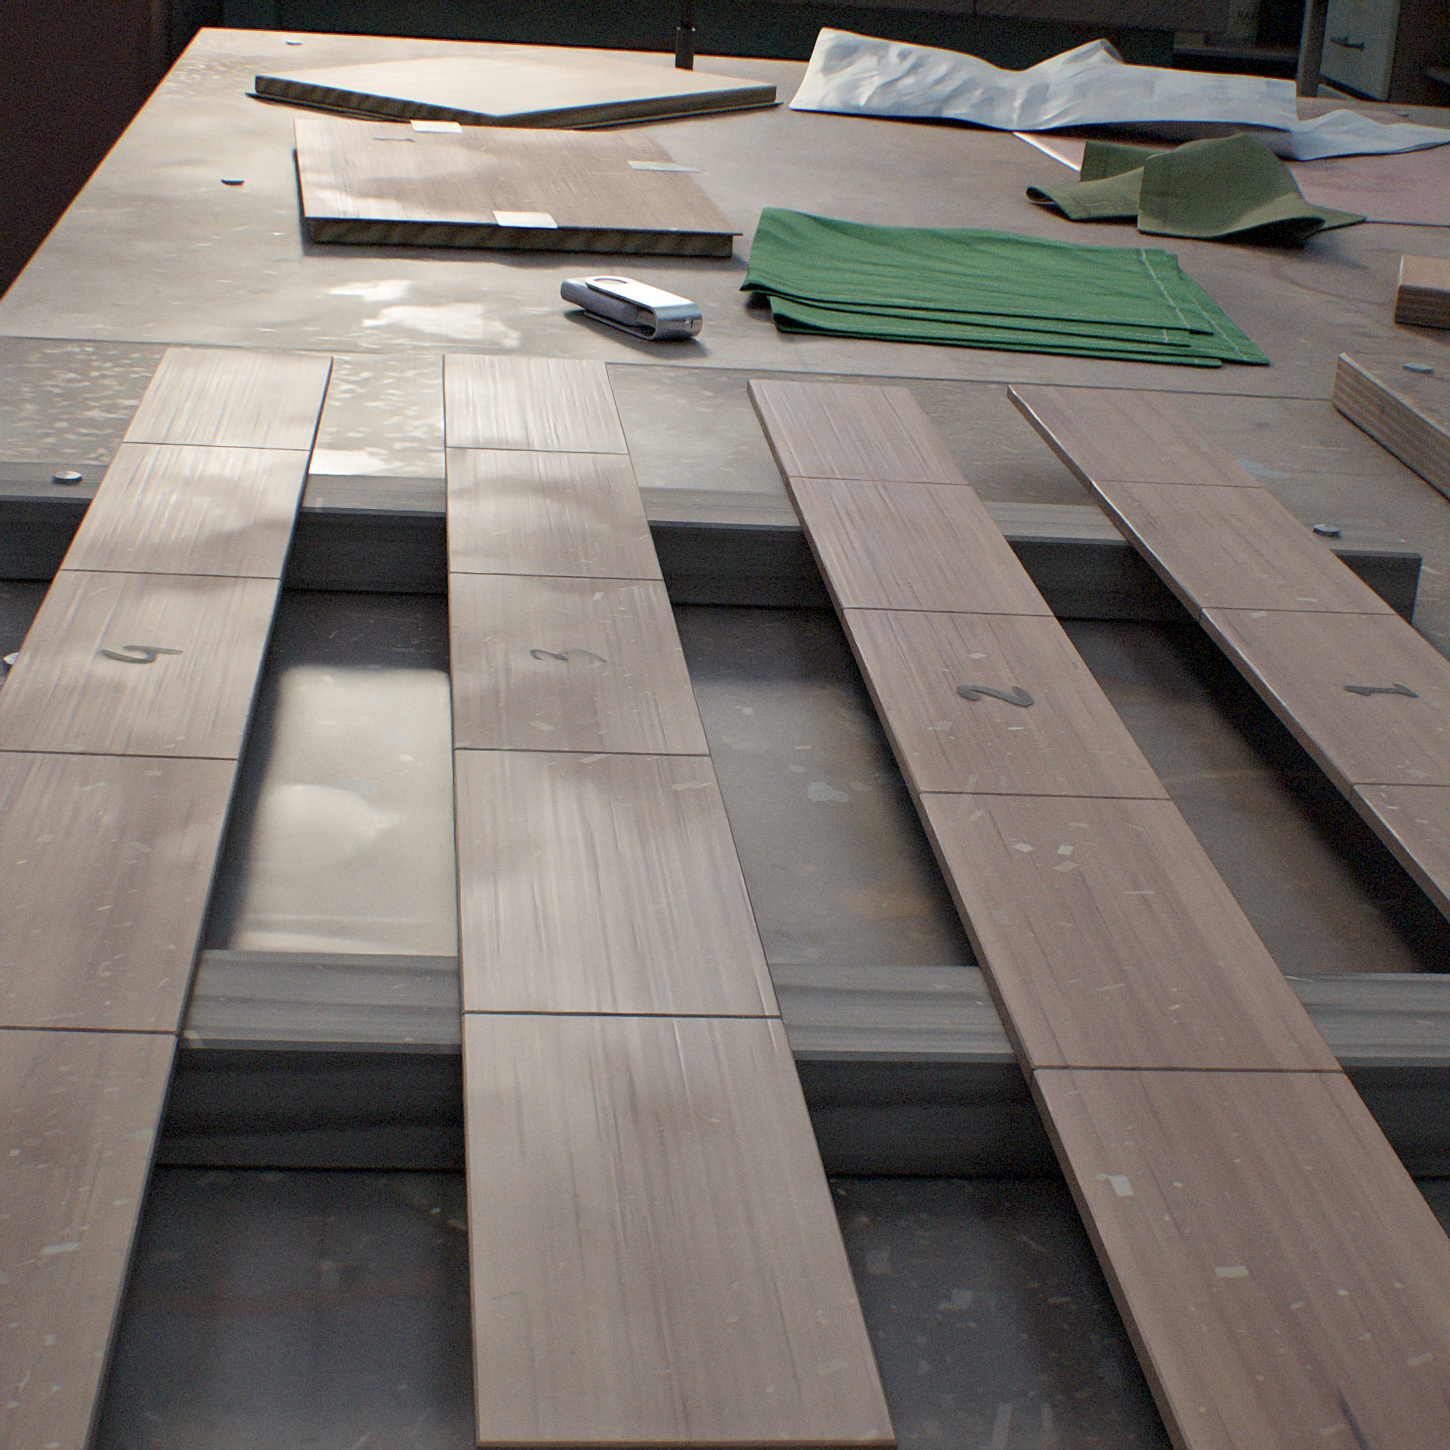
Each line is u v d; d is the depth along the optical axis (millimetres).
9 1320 294
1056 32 1913
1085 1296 361
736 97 1434
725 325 922
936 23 1902
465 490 618
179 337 848
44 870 406
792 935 463
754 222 1117
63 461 705
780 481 738
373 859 479
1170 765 554
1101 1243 329
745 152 1297
